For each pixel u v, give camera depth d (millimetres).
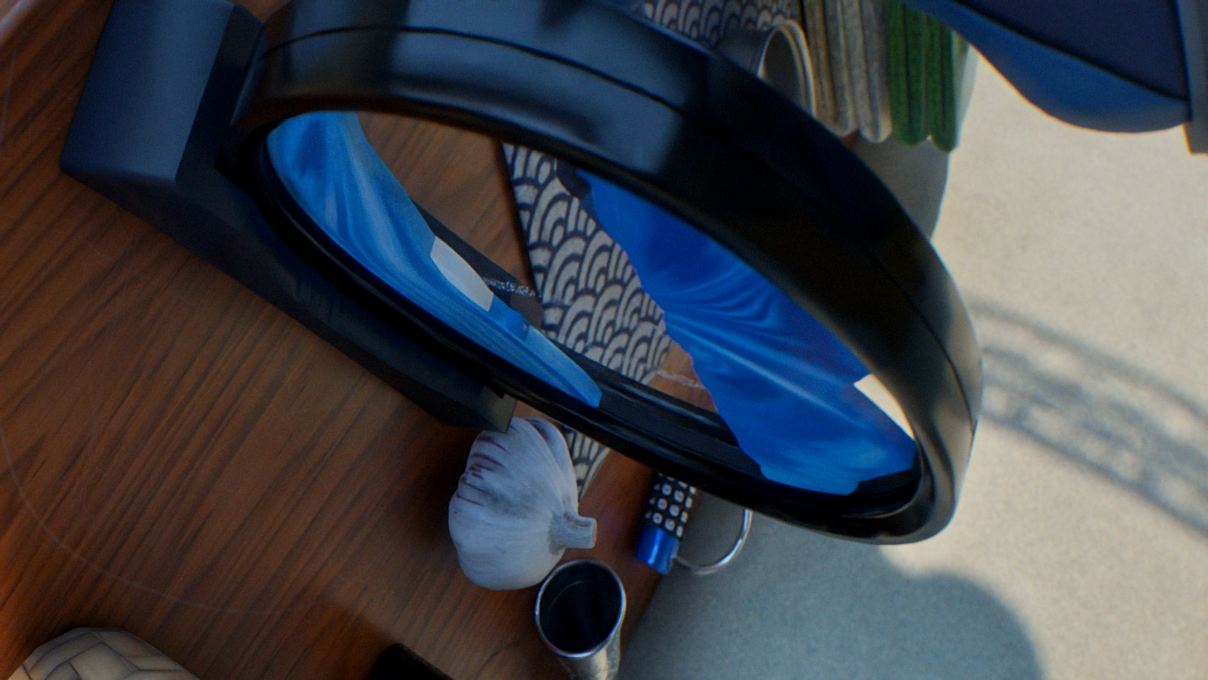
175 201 182
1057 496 342
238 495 256
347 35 115
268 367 248
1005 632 339
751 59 330
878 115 418
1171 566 275
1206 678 241
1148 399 313
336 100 117
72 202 196
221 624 268
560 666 423
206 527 252
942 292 90
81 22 182
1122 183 366
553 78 94
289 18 131
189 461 241
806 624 418
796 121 85
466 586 345
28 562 219
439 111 104
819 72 434
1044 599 329
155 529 241
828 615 412
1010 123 453
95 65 185
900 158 509
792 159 85
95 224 201
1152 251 335
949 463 100
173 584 251
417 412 294
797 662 412
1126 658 282
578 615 397
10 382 201
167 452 236
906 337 89
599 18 91
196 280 224
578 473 370
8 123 180
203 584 258
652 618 479
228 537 259
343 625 304
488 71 99
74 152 187
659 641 469
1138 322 332
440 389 255
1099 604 304
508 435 291
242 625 273
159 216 198
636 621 472
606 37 91
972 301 426
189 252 220
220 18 167
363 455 284
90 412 217
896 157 512
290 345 250
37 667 216
